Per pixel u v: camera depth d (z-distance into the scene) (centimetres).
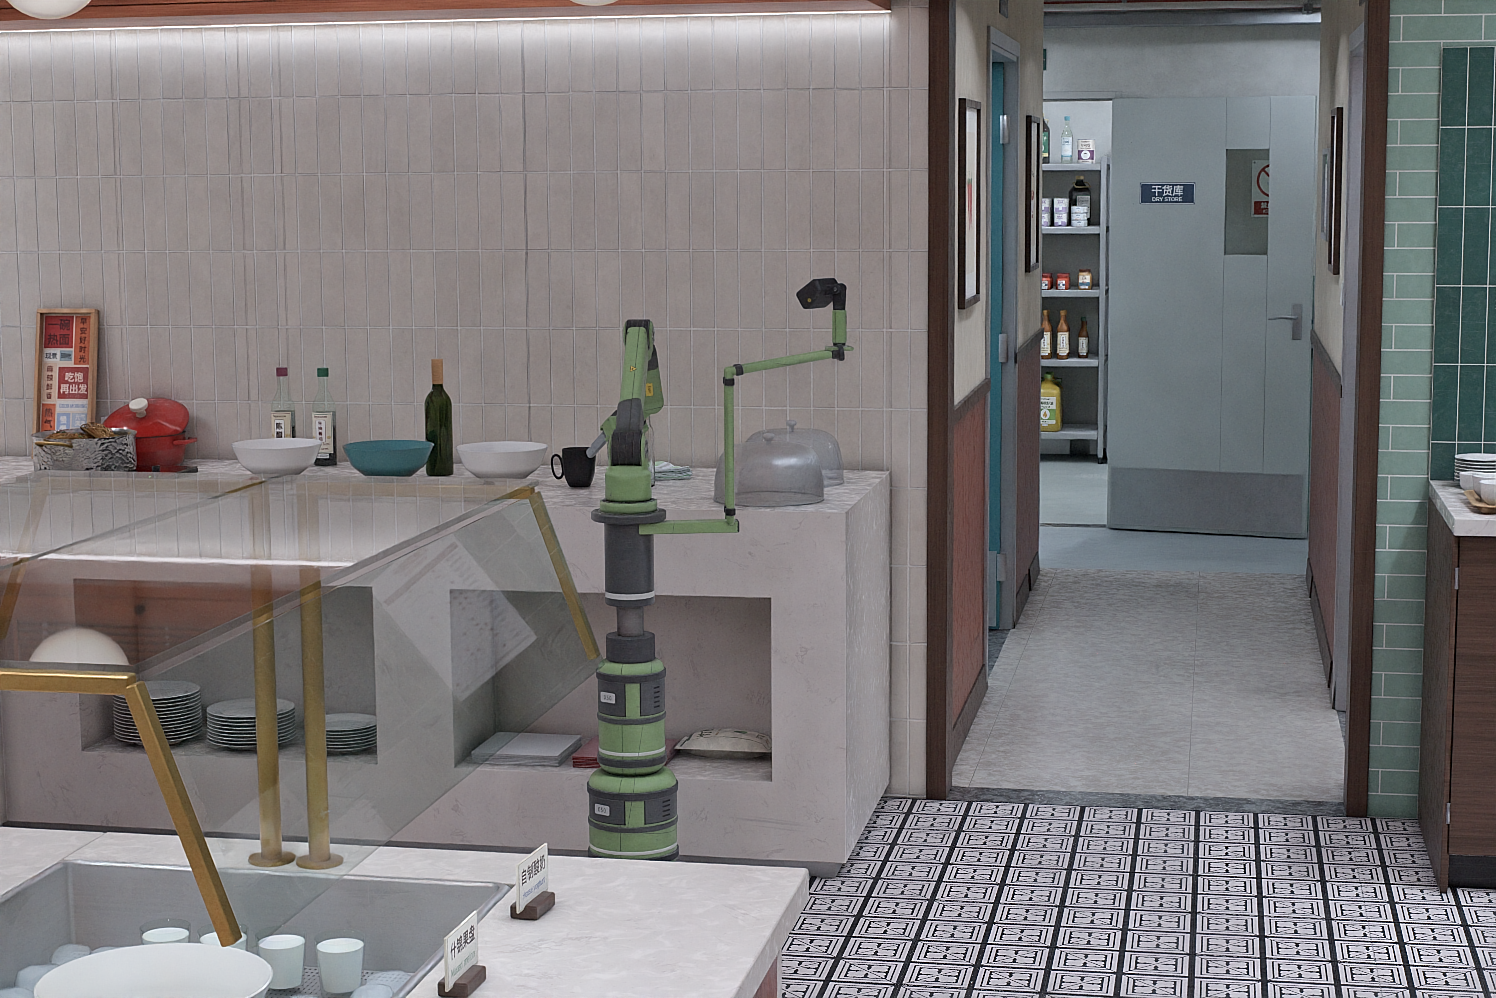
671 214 650.0
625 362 553.6
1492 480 568.9
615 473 541.2
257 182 671.5
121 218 680.8
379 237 666.8
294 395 678.0
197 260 678.1
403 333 669.3
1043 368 1443.3
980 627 781.5
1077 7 1008.2
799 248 644.5
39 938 277.9
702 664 619.8
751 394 652.6
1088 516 1187.2
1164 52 1113.5
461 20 652.1
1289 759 698.7
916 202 636.8
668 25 643.1
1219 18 1082.3
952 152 641.5
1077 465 1389.8
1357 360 628.1
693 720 622.4
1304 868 590.1
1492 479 573.2
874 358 644.7
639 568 543.0
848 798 584.5
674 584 580.9
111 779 617.2
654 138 648.0
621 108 648.7
